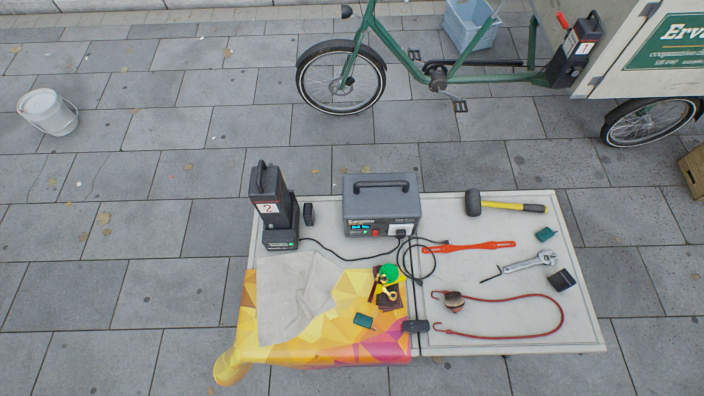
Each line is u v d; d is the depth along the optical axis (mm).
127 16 3210
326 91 2718
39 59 2964
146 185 2349
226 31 3082
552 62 1859
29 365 1839
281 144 2485
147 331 1907
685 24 1499
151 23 3155
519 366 1787
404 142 2470
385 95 2685
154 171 2401
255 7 3232
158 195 2310
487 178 2316
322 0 3198
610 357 1797
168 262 2090
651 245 2076
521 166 2354
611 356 1799
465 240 1338
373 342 1171
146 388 1777
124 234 2182
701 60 1668
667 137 2441
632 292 1949
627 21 1497
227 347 1860
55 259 2114
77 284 2039
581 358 1798
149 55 2958
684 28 1515
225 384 1288
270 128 2556
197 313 1946
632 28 1527
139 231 2190
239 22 3137
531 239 1334
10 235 2197
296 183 2330
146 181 2364
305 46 2968
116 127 2593
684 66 1697
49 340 1896
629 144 2364
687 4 1420
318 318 1214
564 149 2412
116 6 3210
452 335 1179
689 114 2112
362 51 2106
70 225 2220
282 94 2712
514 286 1252
